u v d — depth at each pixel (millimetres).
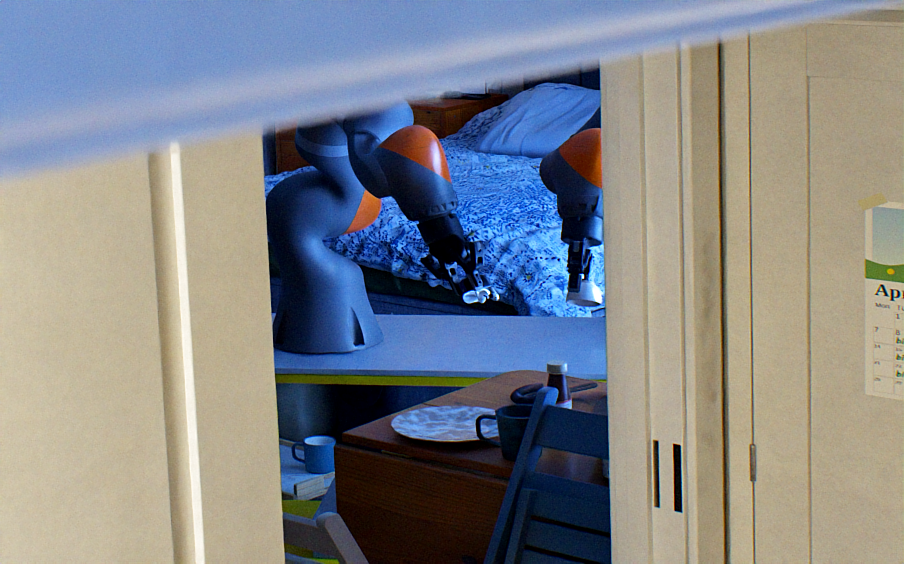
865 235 2548
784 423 2663
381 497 3553
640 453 2679
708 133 2599
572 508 3238
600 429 3283
